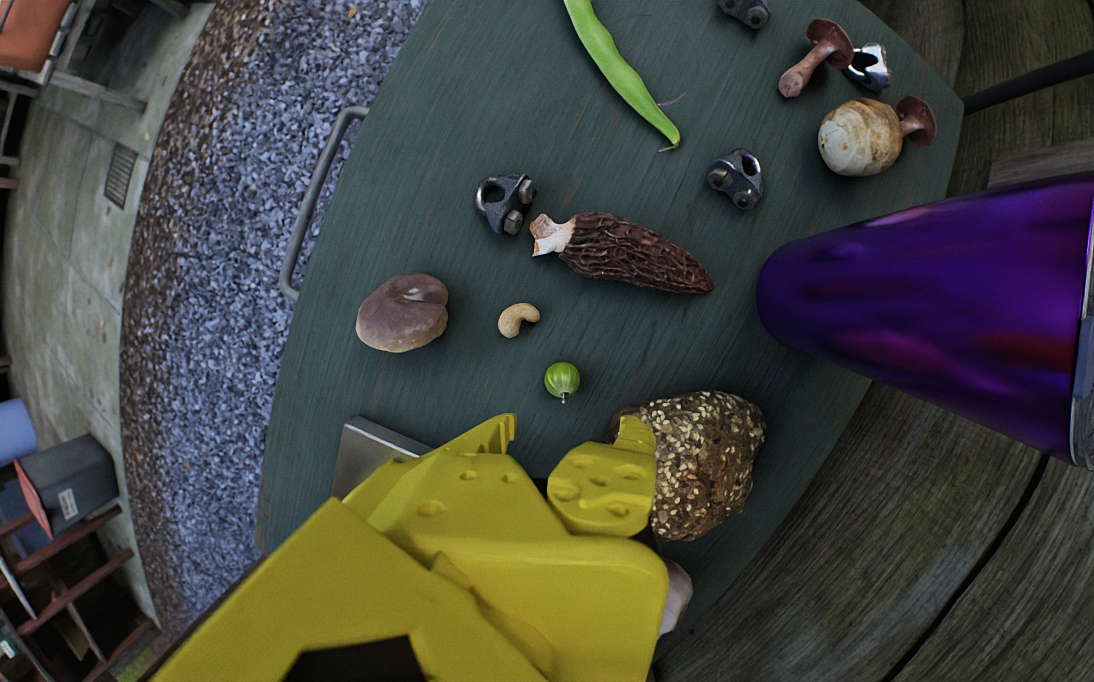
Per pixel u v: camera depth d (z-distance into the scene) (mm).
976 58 178
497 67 176
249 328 876
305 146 763
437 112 182
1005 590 87
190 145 765
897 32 316
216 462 967
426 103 182
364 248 199
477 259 198
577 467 66
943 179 169
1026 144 135
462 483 57
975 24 170
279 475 234
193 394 932
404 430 220
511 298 201
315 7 685
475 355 208
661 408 188
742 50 166
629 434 110
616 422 194
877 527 199
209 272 847
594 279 197
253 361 883
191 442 961
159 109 737
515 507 51
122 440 999
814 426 207
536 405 212
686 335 200
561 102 179
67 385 983
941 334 73
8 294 933
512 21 170
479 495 54
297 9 684
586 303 199
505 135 184
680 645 317
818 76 165
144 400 944
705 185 184
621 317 200
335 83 740
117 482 1053
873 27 152
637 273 170
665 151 181
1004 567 94
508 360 208
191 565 1103
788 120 173
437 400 215
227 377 898
